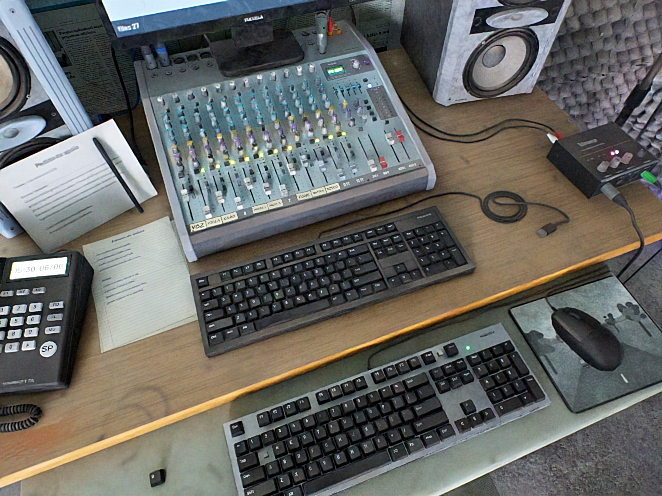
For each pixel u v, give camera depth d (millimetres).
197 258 725
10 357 596
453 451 586
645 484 1213
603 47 1419
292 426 578
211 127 781
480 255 737
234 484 563
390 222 757
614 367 637
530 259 733
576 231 767
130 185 786
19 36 582
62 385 599
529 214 789
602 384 634
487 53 911
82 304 664
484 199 805
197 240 704
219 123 786
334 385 622
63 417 587
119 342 646
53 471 572
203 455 583
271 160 770
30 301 632
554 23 859
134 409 593
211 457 582
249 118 796
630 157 785
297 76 840
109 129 740
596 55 1434
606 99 1633
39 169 699
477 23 820
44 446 566
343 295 680
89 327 662
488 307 709
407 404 597
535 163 864
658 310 1521
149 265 724
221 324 644
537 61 924
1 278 649
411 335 682
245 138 780
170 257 734
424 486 562
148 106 781
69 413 590
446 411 601
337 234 742
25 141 668
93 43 874
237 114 796
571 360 655
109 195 770
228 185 744
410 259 713
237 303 672
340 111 820
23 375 586
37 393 605
